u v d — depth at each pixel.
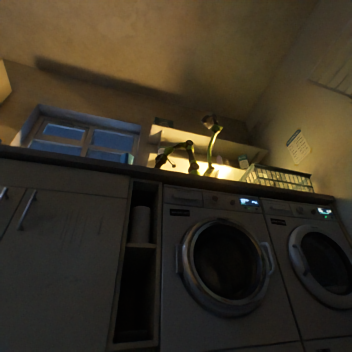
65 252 0.841
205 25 2.150
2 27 2.020
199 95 2.726
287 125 2.242
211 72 2.517
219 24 2.156
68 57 2.249
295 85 2.222
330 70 1.841
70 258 0.835
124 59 2.316
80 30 2.083
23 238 0.823
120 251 0.931
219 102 2.830
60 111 2.094
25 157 1.003
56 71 2.342
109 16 2.021
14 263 0.769
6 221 0.839
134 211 1.157
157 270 0.936
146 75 2.469
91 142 2.137
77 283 0.794
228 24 2.164
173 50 2.296
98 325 0.744
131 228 1.101
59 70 2.337
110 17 2.028
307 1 2.087
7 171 0.955
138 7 1.991
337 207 1.589
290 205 1.470
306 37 2.182
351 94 1.604
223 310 0.883
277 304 1.017
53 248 0.836
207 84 2.625
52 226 0.881
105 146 2.172
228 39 2.267
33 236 0.838
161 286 0.899
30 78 2.168
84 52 2.228
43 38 2.106
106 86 2.511
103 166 1.098
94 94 2.353
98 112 2.205
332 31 1.890
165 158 1.645
